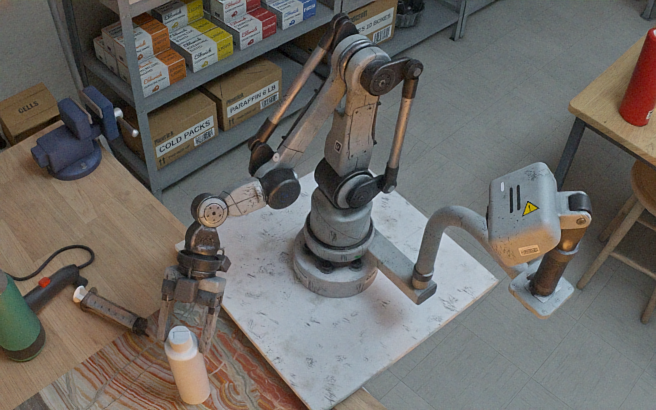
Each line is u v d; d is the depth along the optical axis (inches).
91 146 49.91
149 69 79.94
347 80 31.42
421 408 74.54
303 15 94.22
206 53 84.33
